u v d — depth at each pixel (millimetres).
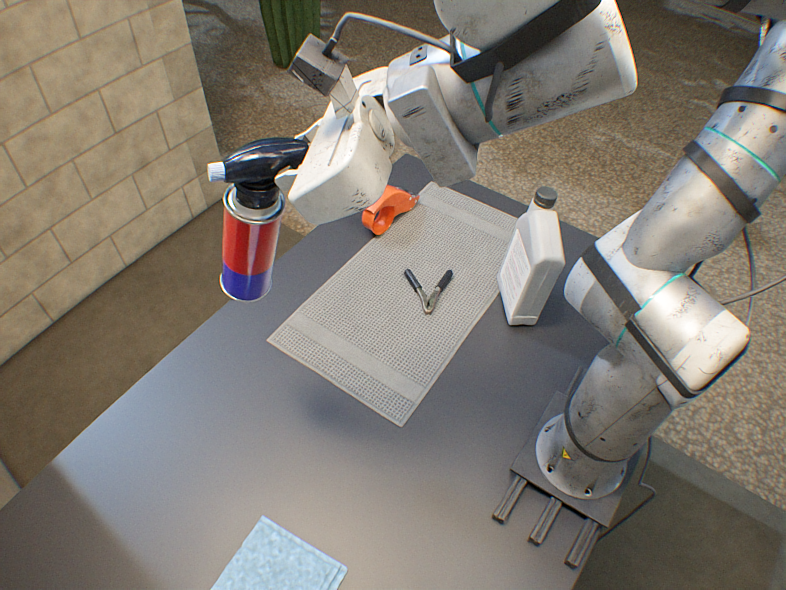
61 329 2008
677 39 4133
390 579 748
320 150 469
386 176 458
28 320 1909
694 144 527
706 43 4134
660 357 525
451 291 1119
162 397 944
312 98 3242
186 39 1928
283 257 1183
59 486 819
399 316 1074
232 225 558
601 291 577
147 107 1940
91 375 1870
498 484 848
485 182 2687
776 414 1808
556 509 799
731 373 1934
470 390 966
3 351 1861
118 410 922
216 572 746
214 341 1030
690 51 3976
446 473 861
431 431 911
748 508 1552
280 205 569
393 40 3843
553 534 792
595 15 339
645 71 3646
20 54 1426
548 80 370
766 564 1425
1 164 1547
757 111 471
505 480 852
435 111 389
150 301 2112
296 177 460
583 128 3063
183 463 861
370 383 971
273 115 3108
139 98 1890
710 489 1604
